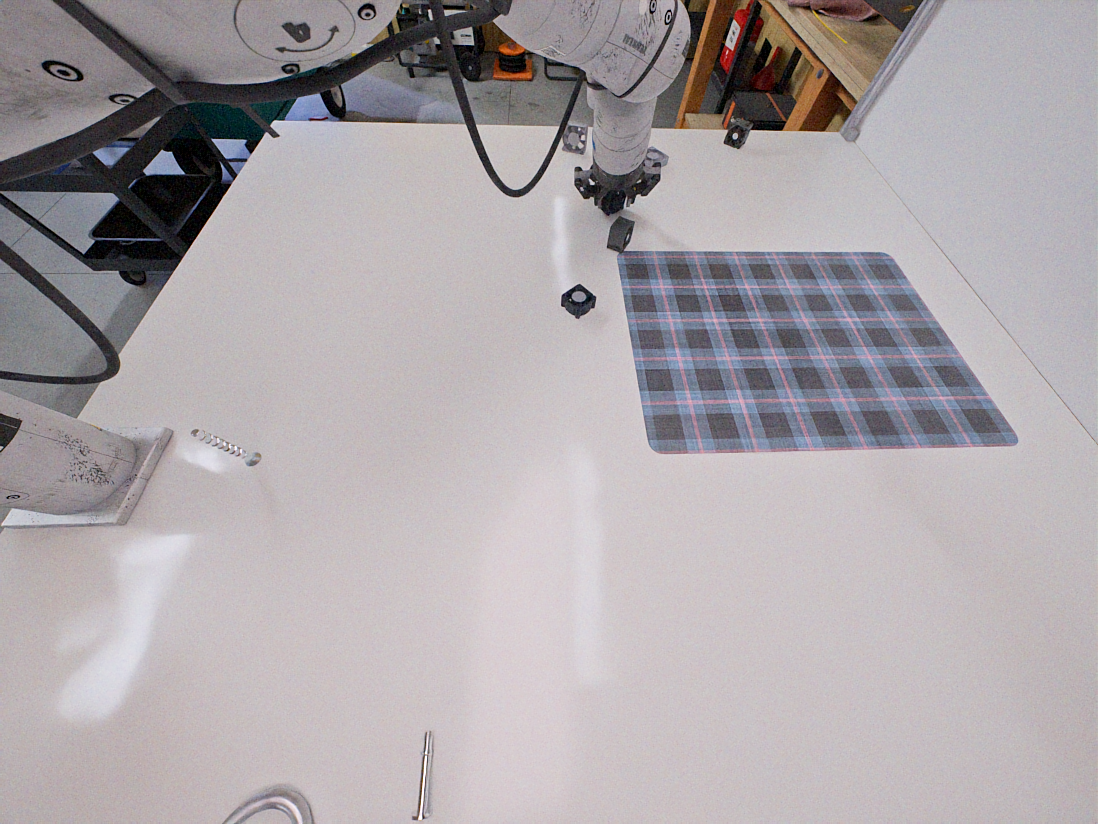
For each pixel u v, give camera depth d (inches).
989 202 22.38
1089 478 17.32
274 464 16.29
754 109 69.28
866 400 18.94
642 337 20.44
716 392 18.86
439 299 21.35
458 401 18.15
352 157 28.04
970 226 23.39
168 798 11.18
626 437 17.52
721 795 11.63
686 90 77.55
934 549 15.51
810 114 42.72
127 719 12.02
